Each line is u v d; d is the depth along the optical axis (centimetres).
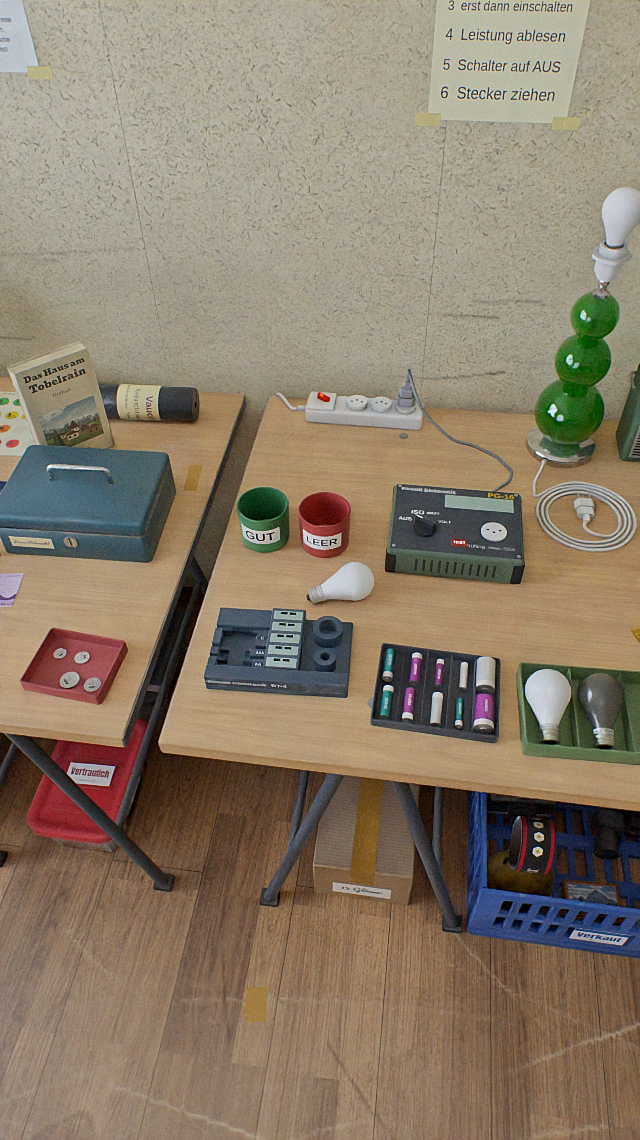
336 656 109.8
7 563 124.9
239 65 117.2
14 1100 137.9
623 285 133.7
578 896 153.0
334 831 155.3
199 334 153.1
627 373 146.0
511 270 134.6
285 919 158.2
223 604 118.2
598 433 145.4
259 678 104.8
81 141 128.9
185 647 204.7
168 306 149.4
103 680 108.7
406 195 127.8
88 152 130.0
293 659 106.8
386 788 161.4
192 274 143.8
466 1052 141.8
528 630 113.9
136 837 170.5
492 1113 135.5
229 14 112.6
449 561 117.5
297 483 137.1
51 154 131.2
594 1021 144.8
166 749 103.1
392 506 124.7
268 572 122.6
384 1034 144.0
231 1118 135.6
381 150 123.2
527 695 102.2
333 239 135.0
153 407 145.6
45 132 128.6
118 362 160.8
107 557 124.1
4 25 117.7
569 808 171.8
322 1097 137.5
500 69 112.7
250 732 103.0
